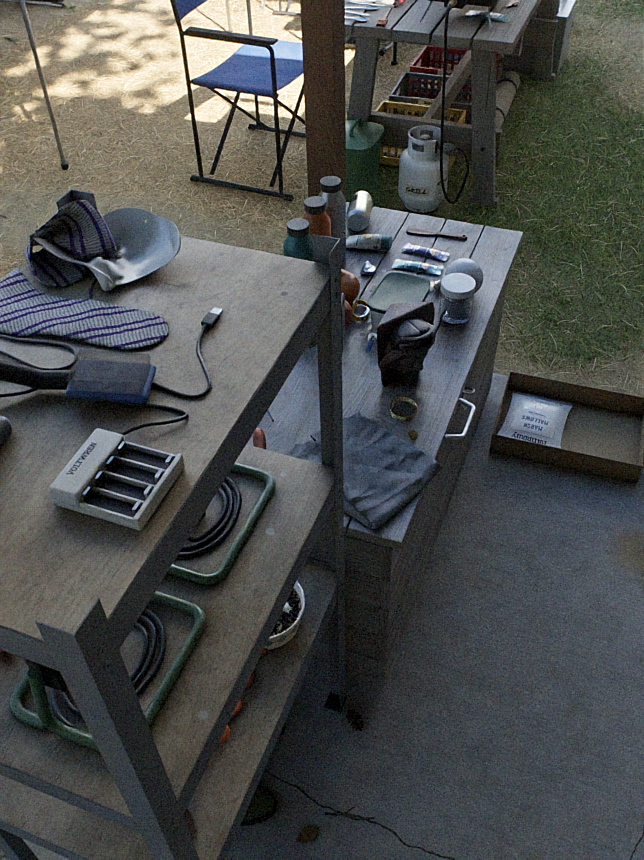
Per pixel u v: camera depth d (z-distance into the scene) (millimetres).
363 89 3356
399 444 1670
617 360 2777
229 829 1261
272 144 3970
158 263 1086
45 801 1297
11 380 913
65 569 756
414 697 1939
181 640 1154
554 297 3043
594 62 4563
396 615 1833
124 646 1150
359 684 1966
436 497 2004
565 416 2561
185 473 836
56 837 1258
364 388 1813
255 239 3377
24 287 1068
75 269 1094
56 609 725
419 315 1730
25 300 1046
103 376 914
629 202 3507
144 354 918
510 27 2949
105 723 778
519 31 2927
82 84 4538
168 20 5209
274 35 4981
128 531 785
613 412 2596
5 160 3920
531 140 3930
